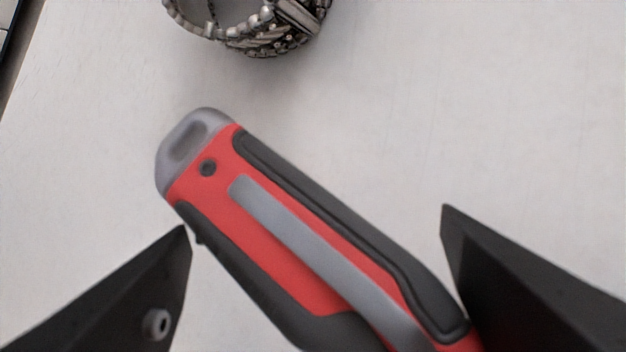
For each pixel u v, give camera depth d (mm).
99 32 217
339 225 89
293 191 93
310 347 85
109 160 216
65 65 230
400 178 148
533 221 130
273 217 91
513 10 131
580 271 125
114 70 213
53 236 239
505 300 72
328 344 84
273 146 172
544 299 61
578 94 124
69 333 64
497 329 76
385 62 150
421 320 83
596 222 123
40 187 243
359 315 85
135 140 208
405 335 78
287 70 168
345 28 156
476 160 137
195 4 168
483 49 135
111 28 213
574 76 124
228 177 97
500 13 133
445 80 141
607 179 121
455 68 139
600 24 121
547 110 128
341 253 88
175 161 104
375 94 152
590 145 123
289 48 163
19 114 250
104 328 69
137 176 208
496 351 78
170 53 196
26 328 252
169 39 196
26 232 250
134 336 77
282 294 87
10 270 258
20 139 250
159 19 198
